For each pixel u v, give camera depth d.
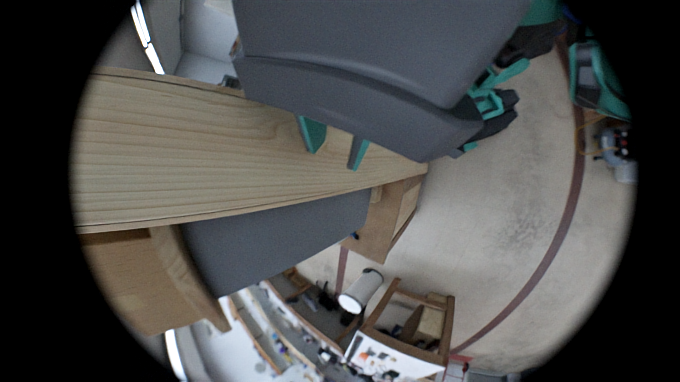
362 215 0.359
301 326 1.314
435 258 1.202
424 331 0.665
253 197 0.093
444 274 1.123
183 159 0.050
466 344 0.692
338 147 0.166
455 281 1.040
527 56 0.187
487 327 0.642
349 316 1.701
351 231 0.327
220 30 1.198
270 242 0.153
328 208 0.241
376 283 1.424
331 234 0.261
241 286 0.114
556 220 0.510
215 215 0.071
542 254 0.541
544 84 0.497
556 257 0.427
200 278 0.076
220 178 0.071
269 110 0.091
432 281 1.187
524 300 0.506
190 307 0.051
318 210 0.221
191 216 0.057
